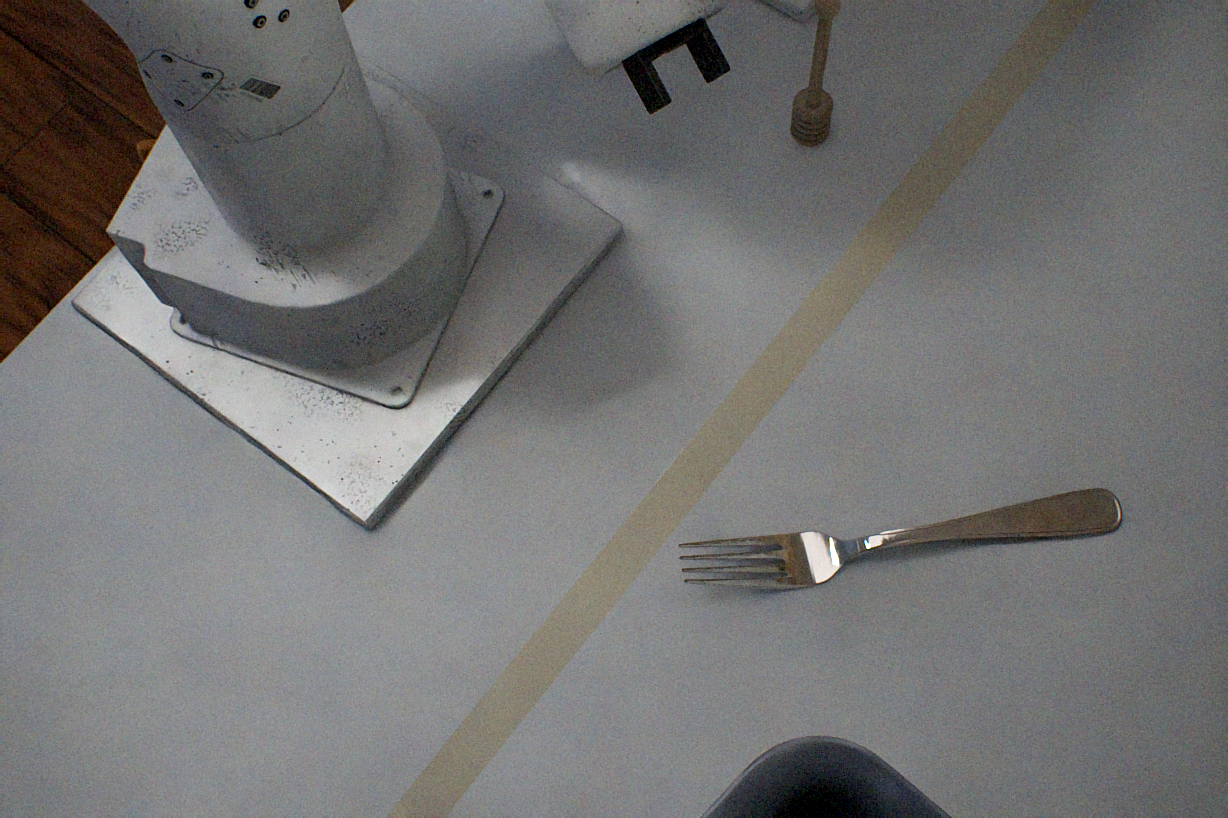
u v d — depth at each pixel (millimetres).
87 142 1658
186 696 668
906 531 670
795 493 692
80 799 652
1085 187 746
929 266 733
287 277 646
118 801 652
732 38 787
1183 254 730
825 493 691
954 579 674
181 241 656
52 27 1719
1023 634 664
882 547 668
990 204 744
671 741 652
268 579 686
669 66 782
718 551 683
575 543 687
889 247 737
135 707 667
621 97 776
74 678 673
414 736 657
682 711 657
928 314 723
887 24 786
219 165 577
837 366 715
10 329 1575
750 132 765
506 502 696
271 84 531
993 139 758
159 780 654
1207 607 665
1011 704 652
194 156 581
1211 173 746
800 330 722
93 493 706
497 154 753
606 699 660
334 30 549
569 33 617
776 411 707
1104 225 737
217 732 661
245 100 532
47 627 682
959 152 756
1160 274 726
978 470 693
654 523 689
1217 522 679
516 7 800
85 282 748
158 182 667
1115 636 662
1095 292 724
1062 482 689
